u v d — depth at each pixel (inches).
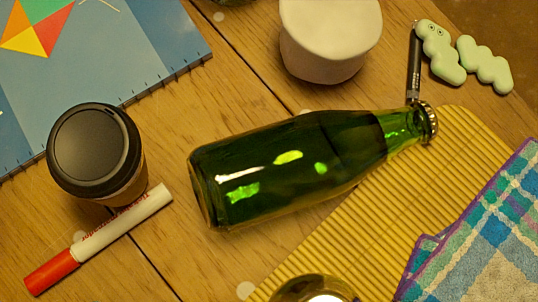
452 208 21.57
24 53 22.65
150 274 21.31
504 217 20.92
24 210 21.85
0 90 22.34
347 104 22.56
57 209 21.84
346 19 20.12
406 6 23.41
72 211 21.82
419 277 20.33
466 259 20.50
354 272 21.13
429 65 22.87
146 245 21.53
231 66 22.94
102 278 21.29
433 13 23.34
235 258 21.41
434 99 22.57
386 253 21.26
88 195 18.01
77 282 21.26
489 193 21.18
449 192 21.69
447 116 22.31
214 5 23.49
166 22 22.81
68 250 20.90
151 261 21.45
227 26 23.29
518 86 52.51
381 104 22.55
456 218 21.49
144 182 20.75
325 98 22.62
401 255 21.24
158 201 21.29
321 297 13.70
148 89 22.37
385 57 22.95
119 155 17.95
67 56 22.58
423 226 21.45
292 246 21.47
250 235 21.57
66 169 17.92
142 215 21.25
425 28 22.23
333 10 20.17
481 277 20.34
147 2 23.01
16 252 21.51
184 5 23.51
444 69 22.07
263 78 22.84
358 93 22.65
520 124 22.33
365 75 22.80
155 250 21.49
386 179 21.83
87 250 20.92
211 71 22.90
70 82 22.35
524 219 20.95
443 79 22.39
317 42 19.97
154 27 22.78
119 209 21.82
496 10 54.14
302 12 20.13
